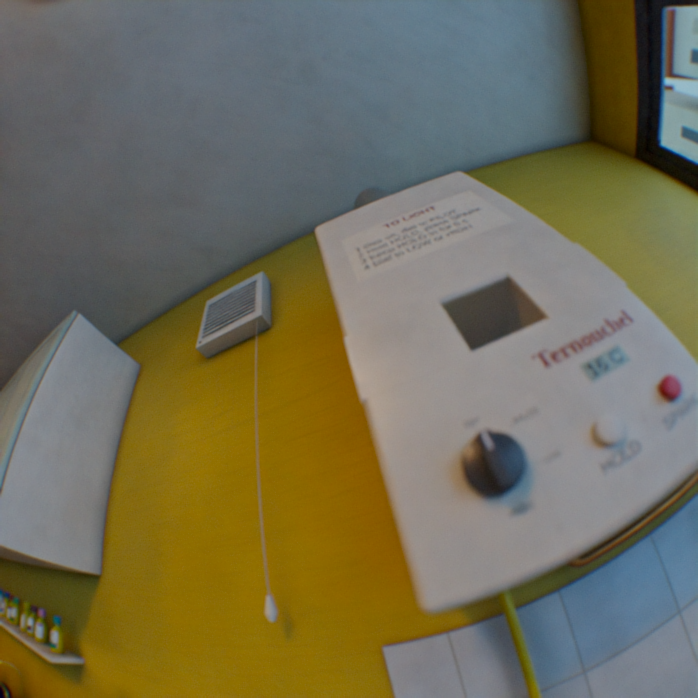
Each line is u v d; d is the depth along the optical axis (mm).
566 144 897
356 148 861
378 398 278
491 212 391
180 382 797
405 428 250
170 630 367
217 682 290
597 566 251
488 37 593
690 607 138
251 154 809
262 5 469
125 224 848
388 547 379
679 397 160
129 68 493
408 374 282
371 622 317
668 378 166
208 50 537
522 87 727
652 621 160
